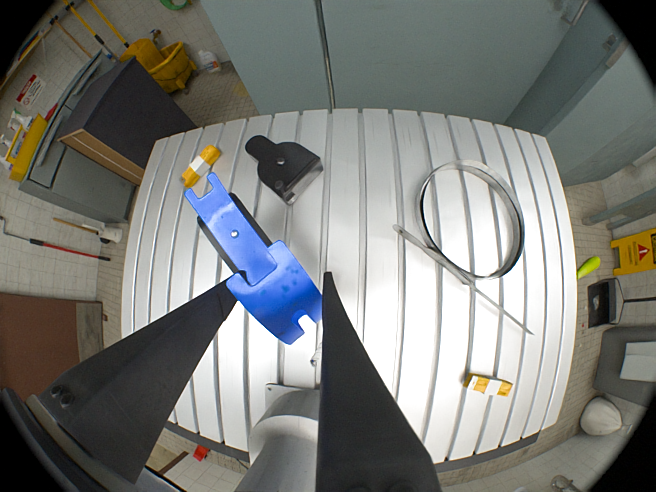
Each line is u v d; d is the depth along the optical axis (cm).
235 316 29.6
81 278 105.6
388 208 30.3
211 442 25.5
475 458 19.9
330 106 46.3
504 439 19.7
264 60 33.0
